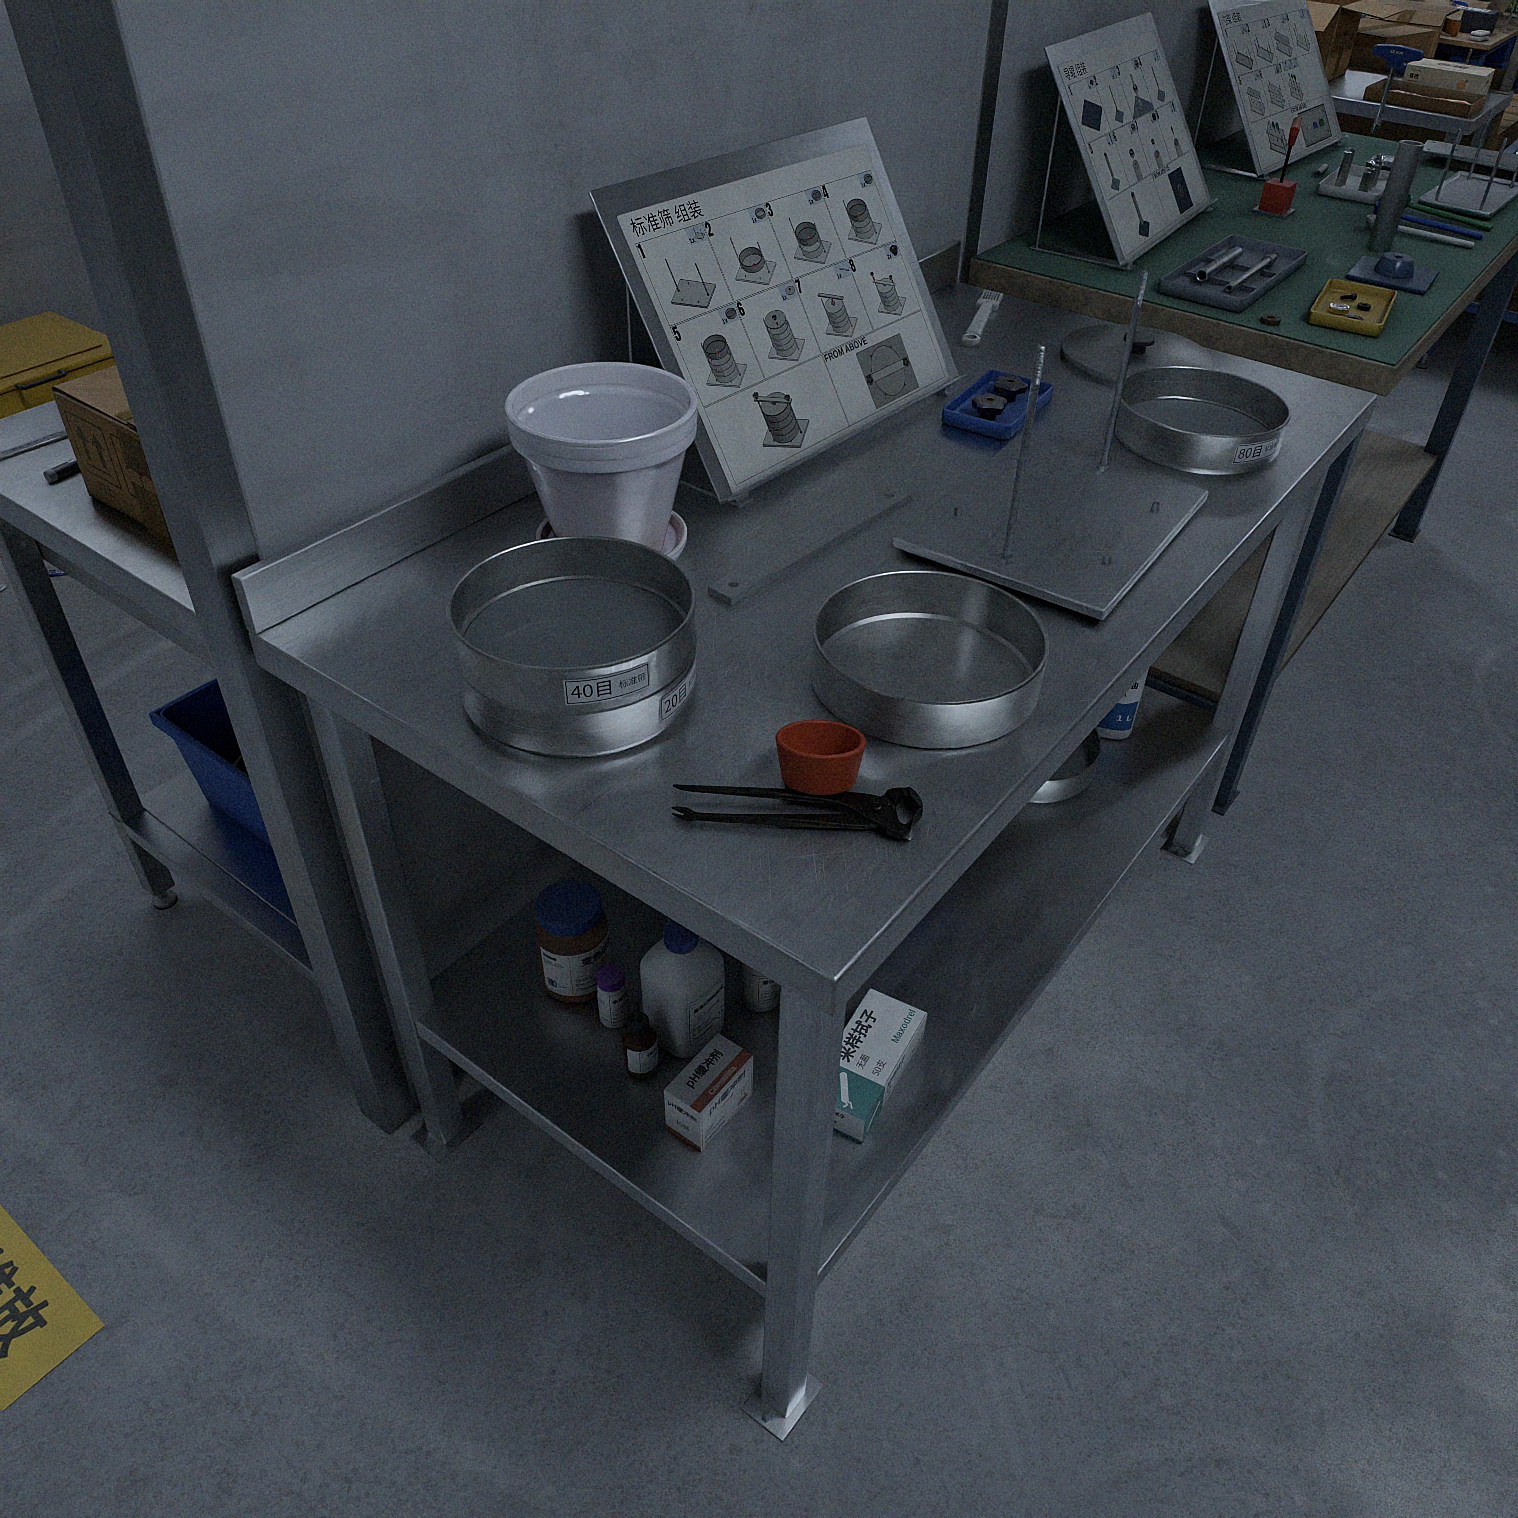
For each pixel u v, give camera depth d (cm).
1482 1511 129.9
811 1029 90.7
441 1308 145.7
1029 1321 146.0
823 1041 91.9
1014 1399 138.9
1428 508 307.8
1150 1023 180.9
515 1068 140.5
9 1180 156.9
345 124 99.4
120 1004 179.4
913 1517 129.2
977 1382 140.3
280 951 163.5
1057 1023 180.6
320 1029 176.9
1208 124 251.3
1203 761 185.7
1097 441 144.9
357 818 123.8
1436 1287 149.8
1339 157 247.4
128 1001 179.9
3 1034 174.7
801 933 84.2
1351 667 252.7
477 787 98.3
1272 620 177.4
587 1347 142.6
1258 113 230.7
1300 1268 151.6
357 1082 159.8
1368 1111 169.5
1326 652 256.8
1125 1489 131.6
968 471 138.0
